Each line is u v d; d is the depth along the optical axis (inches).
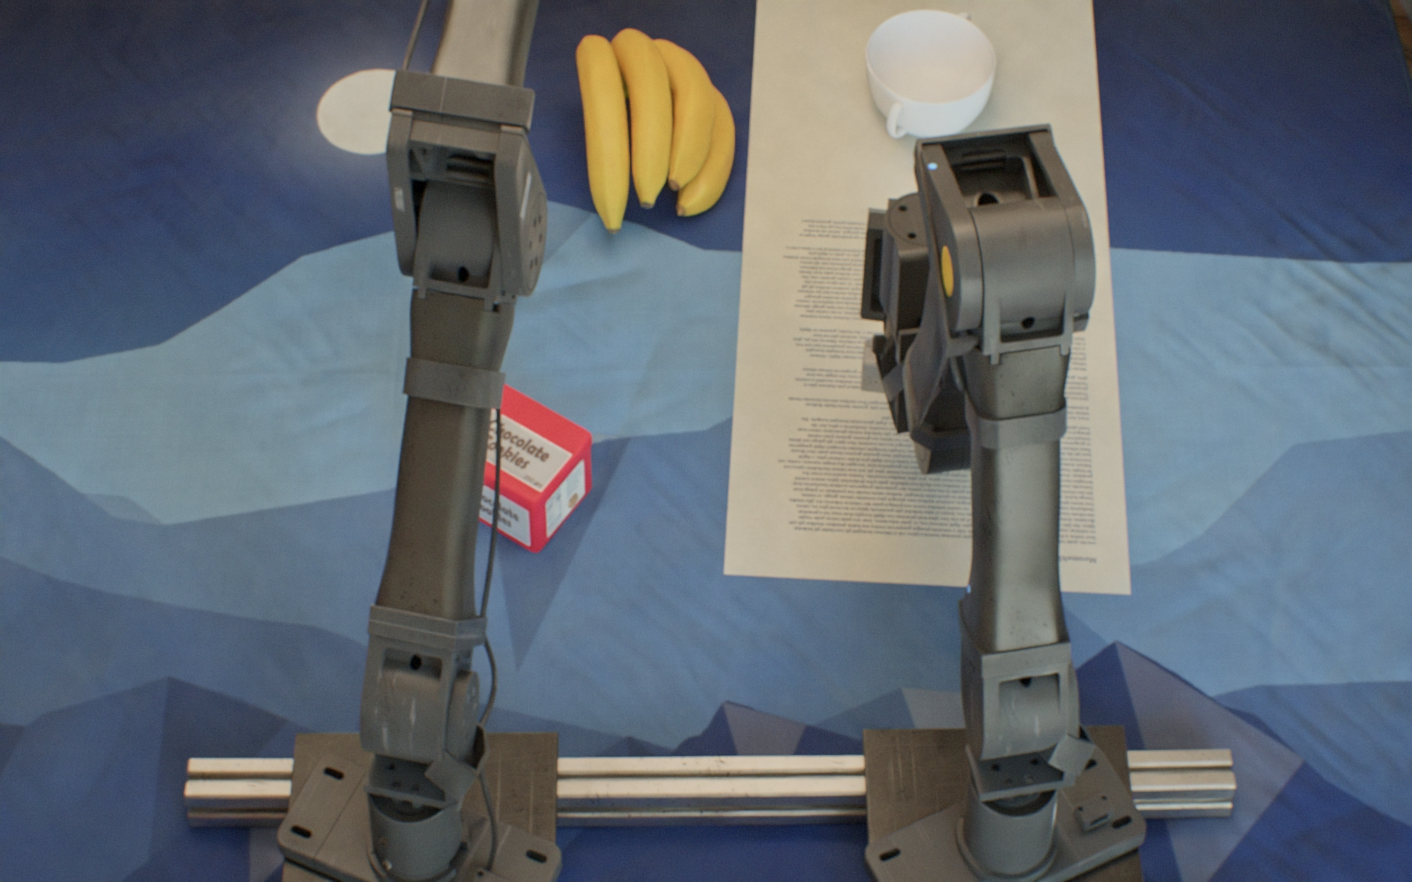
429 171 69.29
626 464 84.54
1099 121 94.68
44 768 77.13
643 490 83.87
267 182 92.67
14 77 96.28
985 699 69.50
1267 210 91.90
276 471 84.34
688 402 86.19
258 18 98.23
